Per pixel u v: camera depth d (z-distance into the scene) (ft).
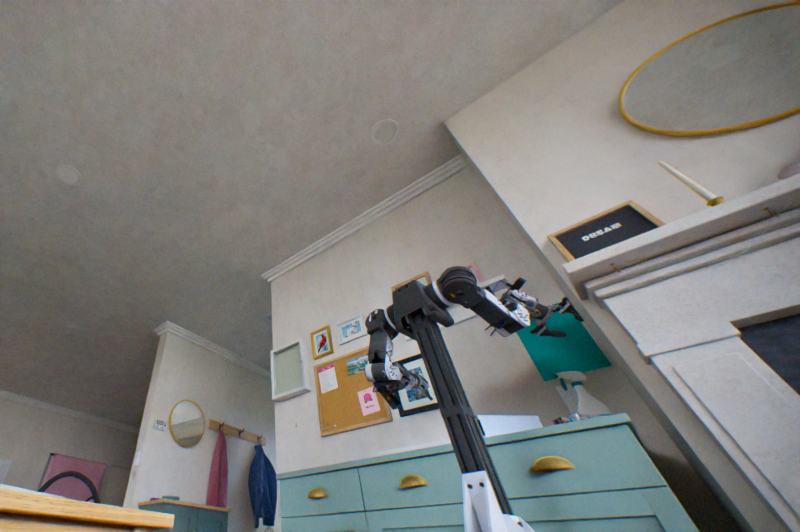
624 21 5.376
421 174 8.026
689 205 3.798
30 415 19.102
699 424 3.037
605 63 5.264
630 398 4.210
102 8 5.781
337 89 6.662
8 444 17.835
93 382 17.471
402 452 4.311
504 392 5.131
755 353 2.998
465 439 3.001
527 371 5.058
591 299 3.909
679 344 3.176
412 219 7.945
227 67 6.415
